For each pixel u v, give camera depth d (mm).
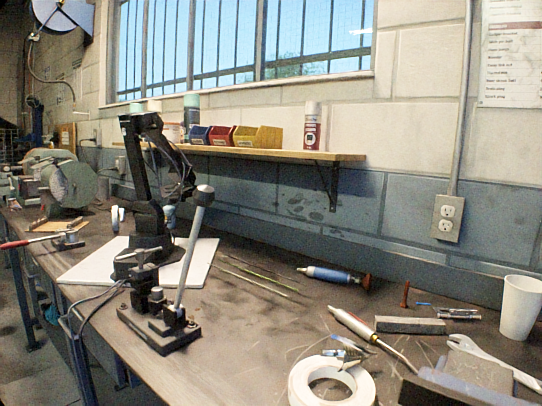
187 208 1447
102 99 2017
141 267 606
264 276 869
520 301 568
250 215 1229
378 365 521
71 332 631
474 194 740
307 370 472
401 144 836
